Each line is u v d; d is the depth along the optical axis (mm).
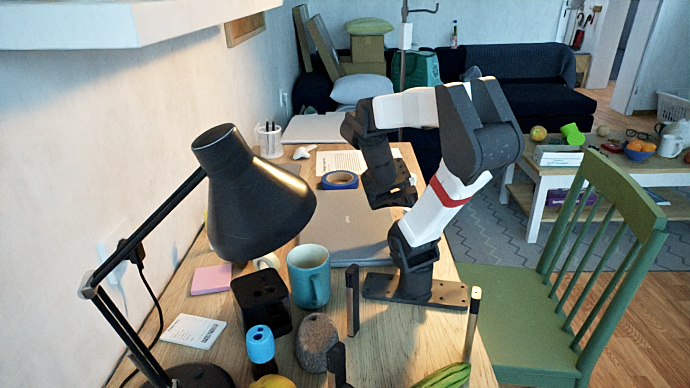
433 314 737
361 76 2511
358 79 2485
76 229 588
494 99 536
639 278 822
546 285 1234
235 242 427
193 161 1015
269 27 1963
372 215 1014
